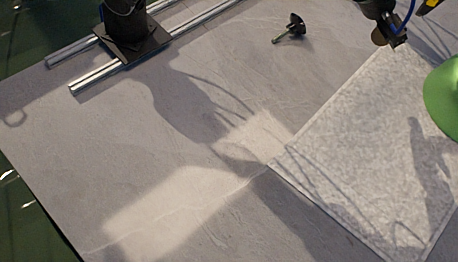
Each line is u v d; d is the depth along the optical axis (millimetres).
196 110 908
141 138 857
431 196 865
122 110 886
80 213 763
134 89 917
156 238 756
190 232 770
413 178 882
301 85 980
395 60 1053
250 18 1073
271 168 854
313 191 838
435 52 1092
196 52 993
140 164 827
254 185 834
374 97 983
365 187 857
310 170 862
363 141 915
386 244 800
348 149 900
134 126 869
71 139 837
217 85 950
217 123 898
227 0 1067
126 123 871
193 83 945
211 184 824
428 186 877
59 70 918
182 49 992
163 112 896
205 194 811
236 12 1078
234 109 922
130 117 879
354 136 919
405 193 862
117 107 888
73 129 849
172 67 961
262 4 1105
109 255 731
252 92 952
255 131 899
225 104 926
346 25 1103
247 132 896
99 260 725
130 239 750
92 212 766
